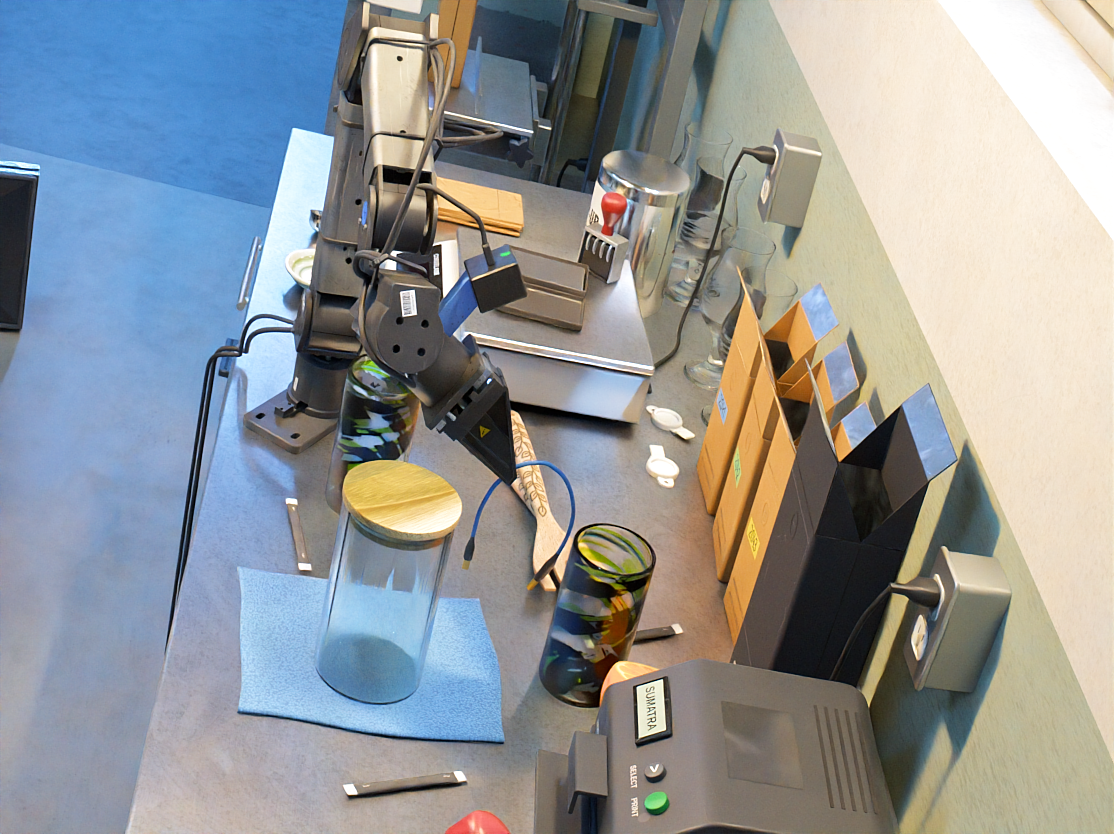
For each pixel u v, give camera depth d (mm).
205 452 3396
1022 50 1772
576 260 2216
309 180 2451
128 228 4176
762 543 1656
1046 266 1443
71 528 3050
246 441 1814
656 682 1352
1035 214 1490
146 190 4388
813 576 1442
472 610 1634
